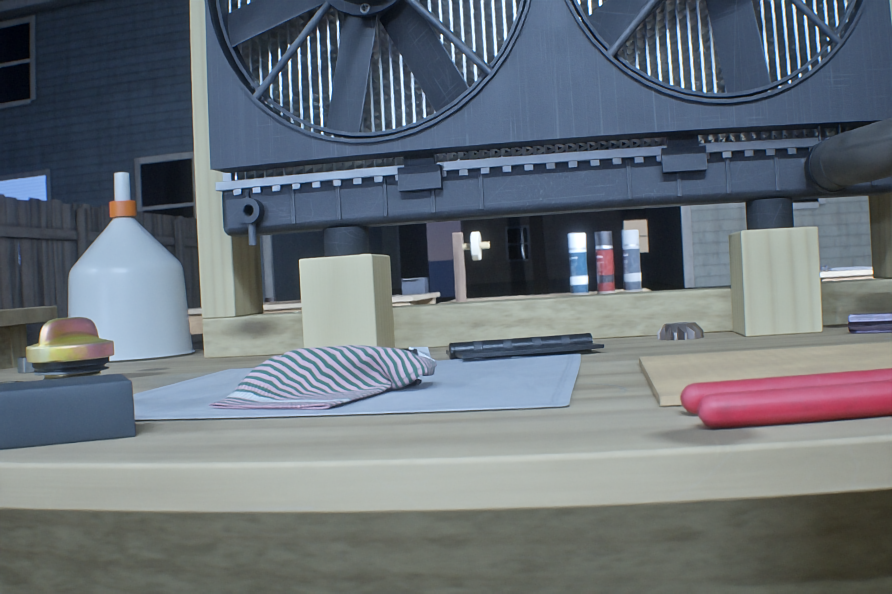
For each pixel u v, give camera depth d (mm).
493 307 931
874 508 392
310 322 879
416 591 427
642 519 409
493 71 824
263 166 882
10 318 1088
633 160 849
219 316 979
